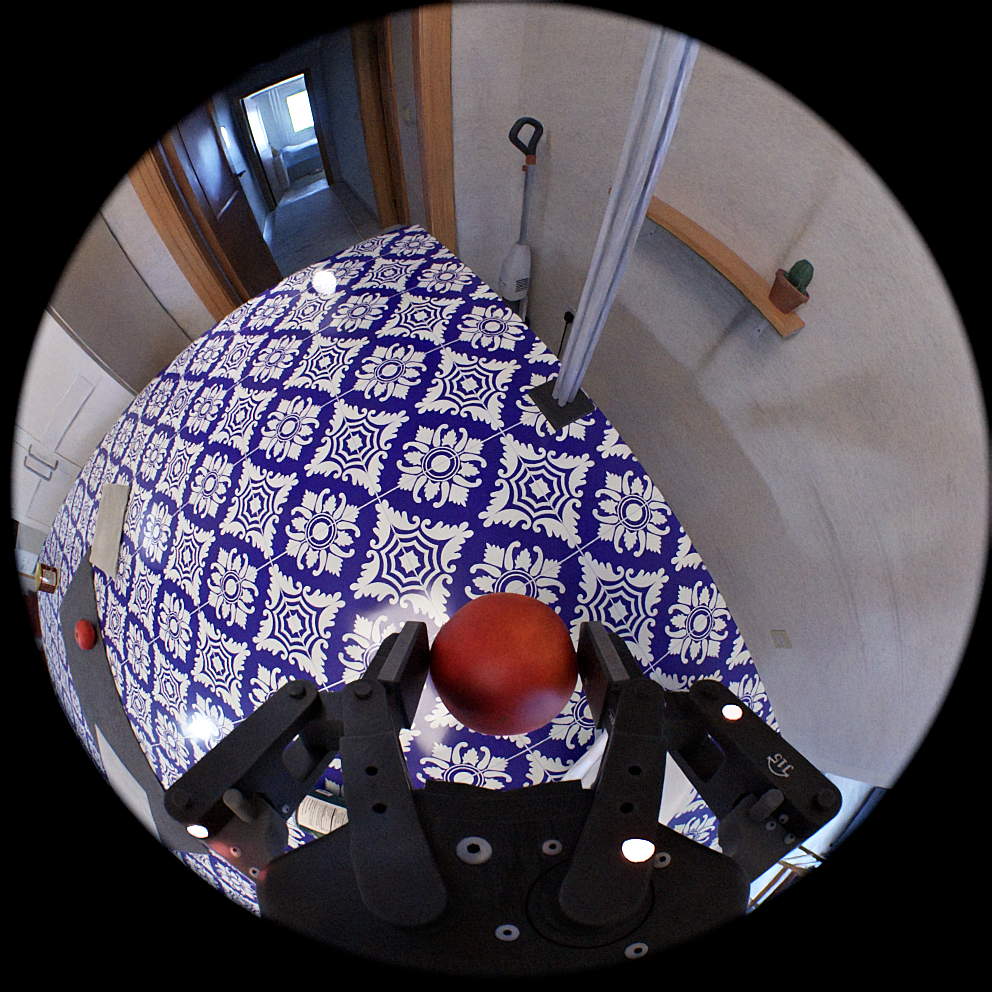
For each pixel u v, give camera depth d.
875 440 0.327
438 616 0.306
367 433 0.367
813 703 0.591
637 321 0.865
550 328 1.337
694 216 0.469
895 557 0.311
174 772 0.166
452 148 0.676
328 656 0.283
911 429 0.228
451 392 0.389
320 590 0.306
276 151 2.200
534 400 0.383
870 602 0.389
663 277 0.676
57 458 0.243
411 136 0.791
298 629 0.289
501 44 0.266
